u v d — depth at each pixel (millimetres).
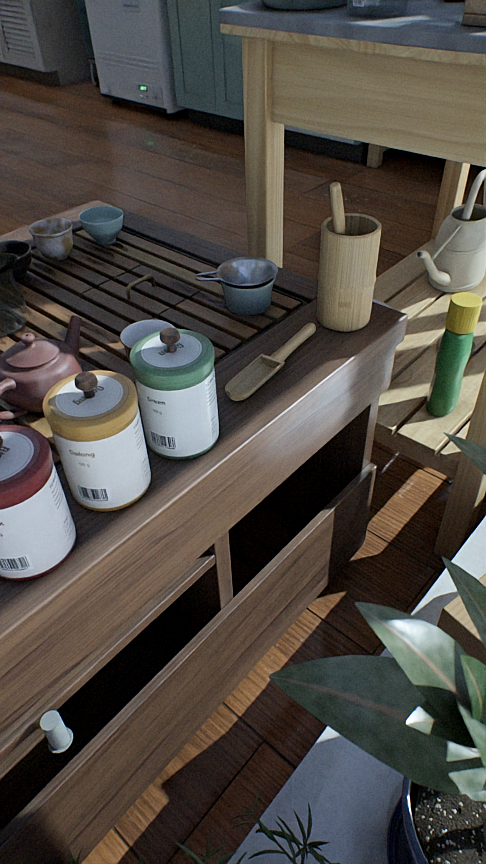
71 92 3563
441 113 696
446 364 942
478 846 496
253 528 1128
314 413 681
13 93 3566
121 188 2433
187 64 2837
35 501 440
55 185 2473
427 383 1081
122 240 953
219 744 848
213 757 836
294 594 897
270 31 754
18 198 2377
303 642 957
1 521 434
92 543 508
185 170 2567
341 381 699
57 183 2489
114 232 922
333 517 884
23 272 846
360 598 1012
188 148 2778
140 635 918
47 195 2395
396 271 1393
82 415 473
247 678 916
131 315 783
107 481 508
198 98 2887
